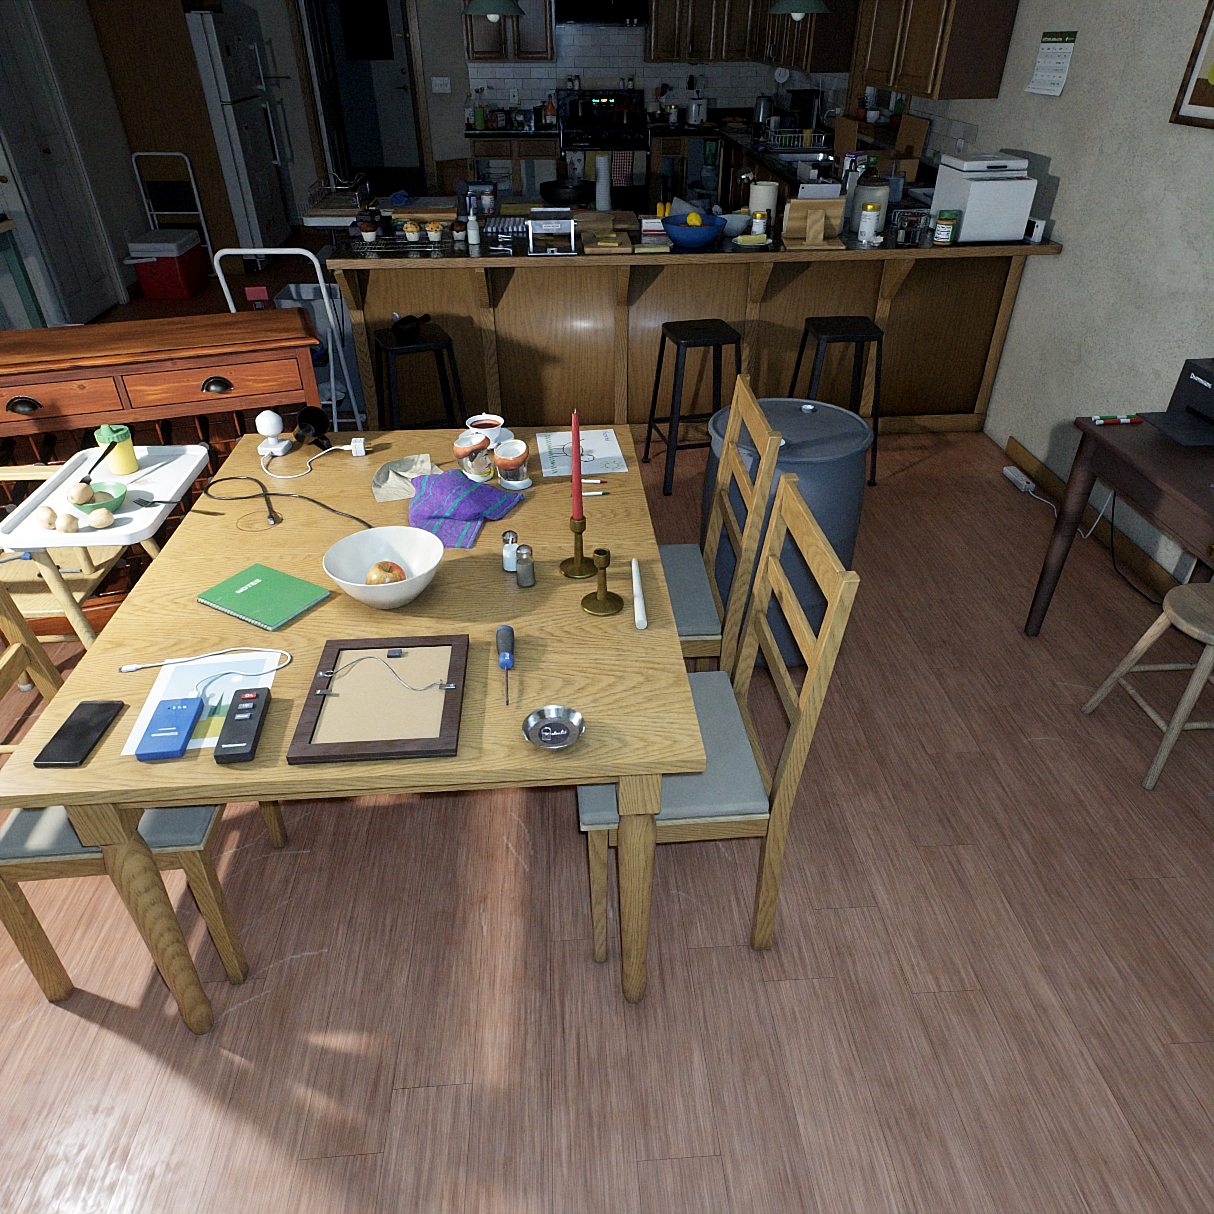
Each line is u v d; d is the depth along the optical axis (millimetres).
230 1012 1832
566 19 7244
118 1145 1624
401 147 11884
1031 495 3796
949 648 2877
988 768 2417
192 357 2637
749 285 3922
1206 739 2517
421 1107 1671
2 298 4873
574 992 1863
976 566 3307
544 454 2315
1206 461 2309
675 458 4132
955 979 1890
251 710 1422
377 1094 1692
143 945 1965
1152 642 2395
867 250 3624
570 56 7722
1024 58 3928
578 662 1564
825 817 2268
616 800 1687
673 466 3747
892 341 4118
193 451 2289
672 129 7515
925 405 4308
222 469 2239
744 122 7937
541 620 1675
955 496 3792
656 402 3937
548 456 2304
